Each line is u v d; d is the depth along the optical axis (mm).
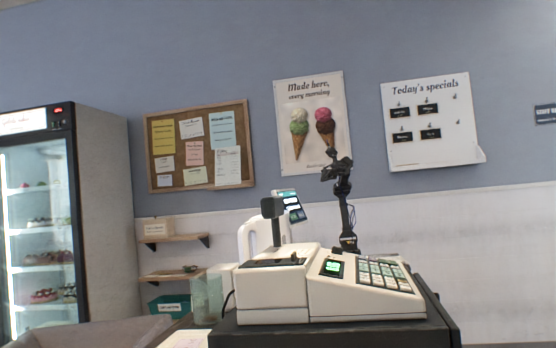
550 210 2597
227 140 3066
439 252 2734
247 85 3060
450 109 2737
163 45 3217
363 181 2861
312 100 2946
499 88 2690
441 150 2742
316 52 2958
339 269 767
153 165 3190
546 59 2633
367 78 2876
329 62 2936
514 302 2625
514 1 2684
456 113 2728
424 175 2776
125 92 3275
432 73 2784
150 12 3251
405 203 2791
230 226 3049
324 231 2902
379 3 2873
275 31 3028
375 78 2864
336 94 2911
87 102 3347
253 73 3054
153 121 3201
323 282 682
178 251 3131
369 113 2866
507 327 2629
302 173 2941
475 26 2733
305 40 2978
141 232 3201
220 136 3079
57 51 3426
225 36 3109
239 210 3030
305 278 692
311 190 2936
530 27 2659
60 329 1801
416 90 2788
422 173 2779
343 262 845
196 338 949
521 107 2658
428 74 2789
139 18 3270
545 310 2584
